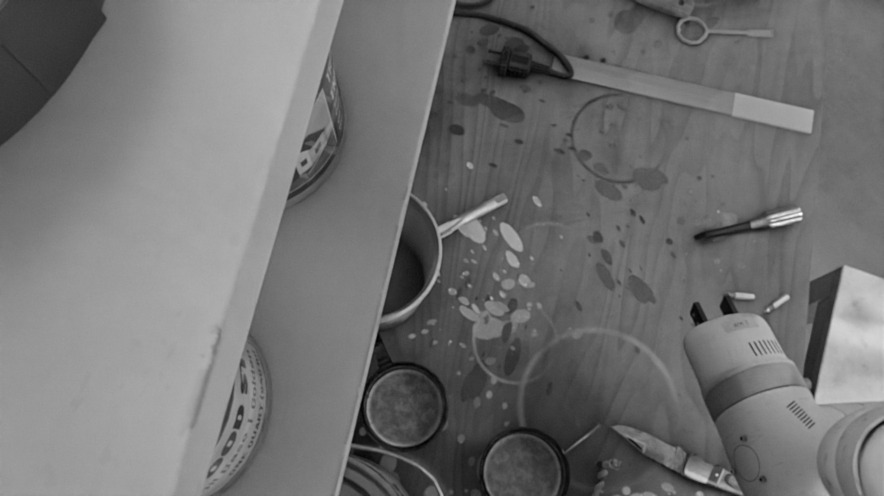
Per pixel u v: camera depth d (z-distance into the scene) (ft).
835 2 6.257
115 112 0.500
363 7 1.505
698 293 2.629
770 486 1.813
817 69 2.888
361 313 1.328
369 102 1.446
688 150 2.784
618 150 2.779
